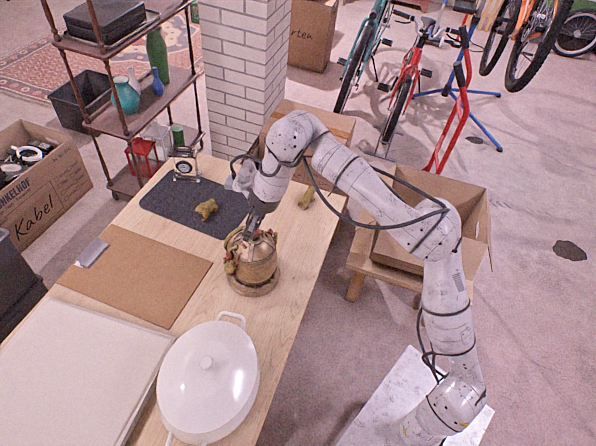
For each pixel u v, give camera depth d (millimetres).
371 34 2788
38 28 3540
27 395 845
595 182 2908
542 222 2566
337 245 2260
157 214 1242
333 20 3335
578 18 4118
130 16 1677
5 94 2858
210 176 1382
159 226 1214
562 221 2593
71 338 935
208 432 756
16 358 891
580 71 4146
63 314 972
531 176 2875
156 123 2261
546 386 1838
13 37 3392
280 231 1252
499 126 3274
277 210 1310
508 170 2893
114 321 974
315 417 1644
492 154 3003
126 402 856
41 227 2079
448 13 4847
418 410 960
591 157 3117
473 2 2893
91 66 3209
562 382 1859
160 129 2280
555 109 3560
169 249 1158
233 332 875
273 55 2101
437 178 1717
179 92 2164
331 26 3325
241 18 1887
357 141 2932
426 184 1758
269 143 740
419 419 948
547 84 3869
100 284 1060
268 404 908
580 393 1833
